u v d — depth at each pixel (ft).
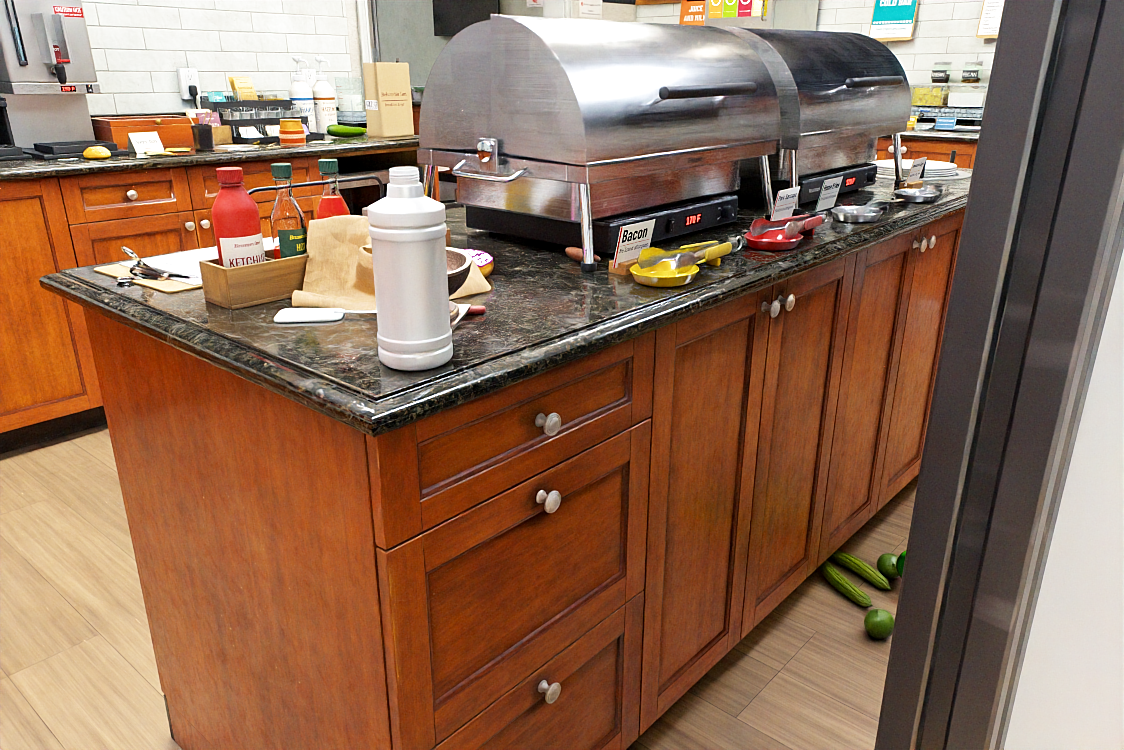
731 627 5.517
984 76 13.928
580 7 16.601
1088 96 0.802
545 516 3.725
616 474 4.081
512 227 5.098
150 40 10.877
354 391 2.815
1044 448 0.910
